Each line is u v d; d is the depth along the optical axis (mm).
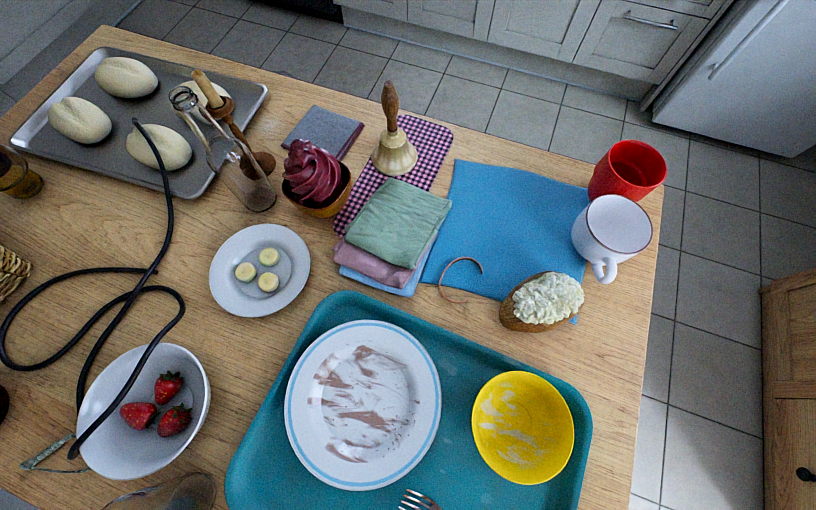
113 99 670
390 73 1752
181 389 464
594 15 1373
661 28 1336
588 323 505
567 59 1560
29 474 432
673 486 1070
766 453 1096
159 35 1860
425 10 1601
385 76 1744
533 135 1599
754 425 1135
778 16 1106
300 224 567
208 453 441
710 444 1114
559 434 419
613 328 502
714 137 1534
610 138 1593
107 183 598
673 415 1146
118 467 397
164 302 516
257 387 471
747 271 1344
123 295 512
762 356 1221
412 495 420
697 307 1287
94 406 421
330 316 504
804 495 933
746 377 1193
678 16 1278
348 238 528
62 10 1618
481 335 498
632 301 518
